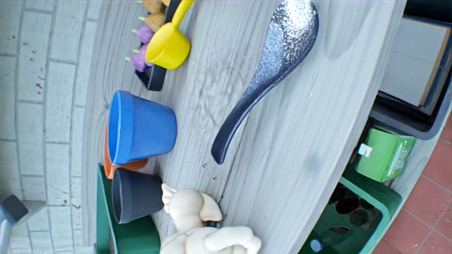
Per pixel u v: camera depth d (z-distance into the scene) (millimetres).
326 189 178
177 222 267
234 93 278
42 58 490
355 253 801
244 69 265
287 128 210
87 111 565
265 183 227
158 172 472
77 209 691
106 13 497
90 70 531
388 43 145
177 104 412
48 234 666
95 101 566
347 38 163
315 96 187
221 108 298
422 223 704
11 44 438
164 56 353
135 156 368
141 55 455
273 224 214
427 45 554
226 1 307
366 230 780
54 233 677
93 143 605
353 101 159
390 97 715
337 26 170
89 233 705
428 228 682
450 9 515
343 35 166
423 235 693
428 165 715
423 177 726
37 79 501
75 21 497
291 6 190
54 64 510
